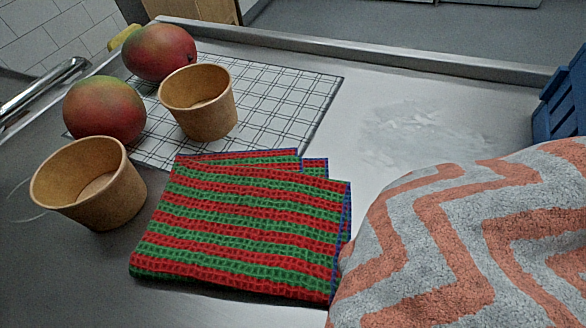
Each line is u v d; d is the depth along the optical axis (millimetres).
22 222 370
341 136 401
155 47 447
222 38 585
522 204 173
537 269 171
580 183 171
